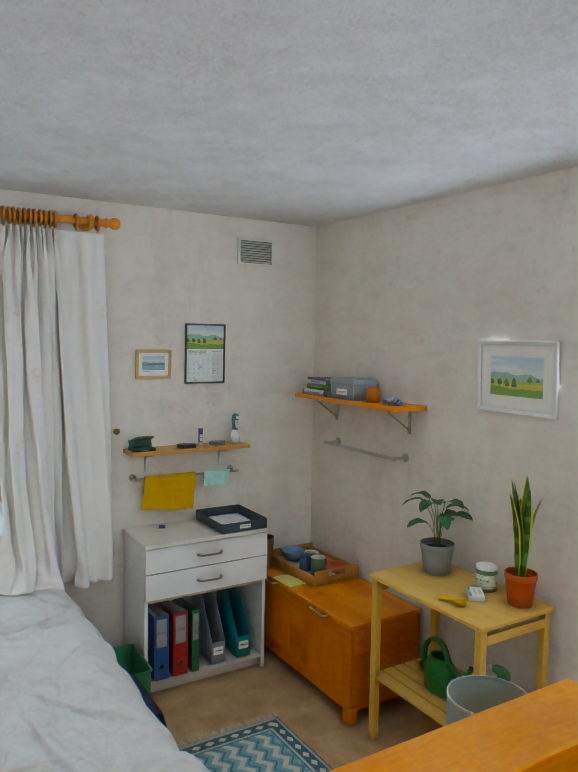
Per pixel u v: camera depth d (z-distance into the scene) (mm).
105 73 1676
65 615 2742
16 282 2980
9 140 2278
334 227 3798
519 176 2651
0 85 1771
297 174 2682
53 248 3069
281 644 3552
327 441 3750
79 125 2100
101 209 3294
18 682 2196
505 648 2823
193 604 3624
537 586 2677
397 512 3393
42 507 3044
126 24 1409
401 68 1613
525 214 2684
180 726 3026
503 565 2821
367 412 3582
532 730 1222
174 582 3261
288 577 3589
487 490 2886
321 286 3923
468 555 2989
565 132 2083
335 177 2721
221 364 3683
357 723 3074
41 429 3044
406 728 3042
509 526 2789
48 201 3163
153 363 3477
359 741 2937
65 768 1775
